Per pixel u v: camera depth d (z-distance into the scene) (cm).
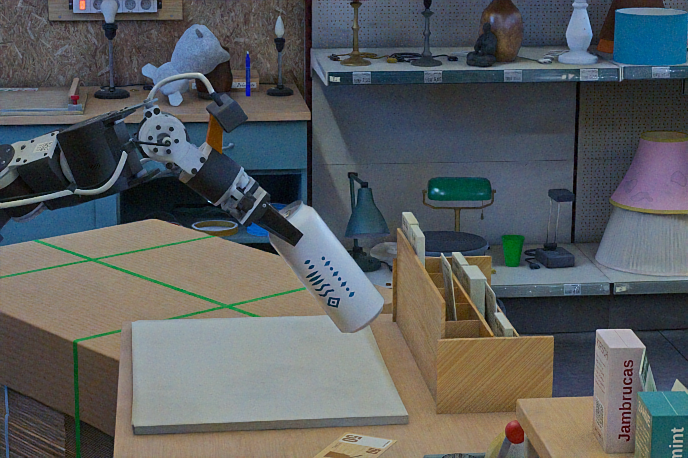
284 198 632.8
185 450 226.2
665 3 633.6
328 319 280.9
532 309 588.4
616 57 580.1
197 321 279.5
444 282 254.3
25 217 205.8
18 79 614.0
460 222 635.4
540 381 240.7
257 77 603.2
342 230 631.1
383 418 235.7
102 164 197.7
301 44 622.3
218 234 577.2
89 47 614.1
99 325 311.6
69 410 307.4
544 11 620.1
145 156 194.7
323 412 236.6
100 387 297.8
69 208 564.1
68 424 309.9
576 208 639.1
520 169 633.1
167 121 193.9
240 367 256.0
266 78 623.8
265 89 609.8
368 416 235.1
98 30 613.0
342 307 201.2
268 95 596.4
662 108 633.6
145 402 240.5
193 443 228.8
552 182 635.7
